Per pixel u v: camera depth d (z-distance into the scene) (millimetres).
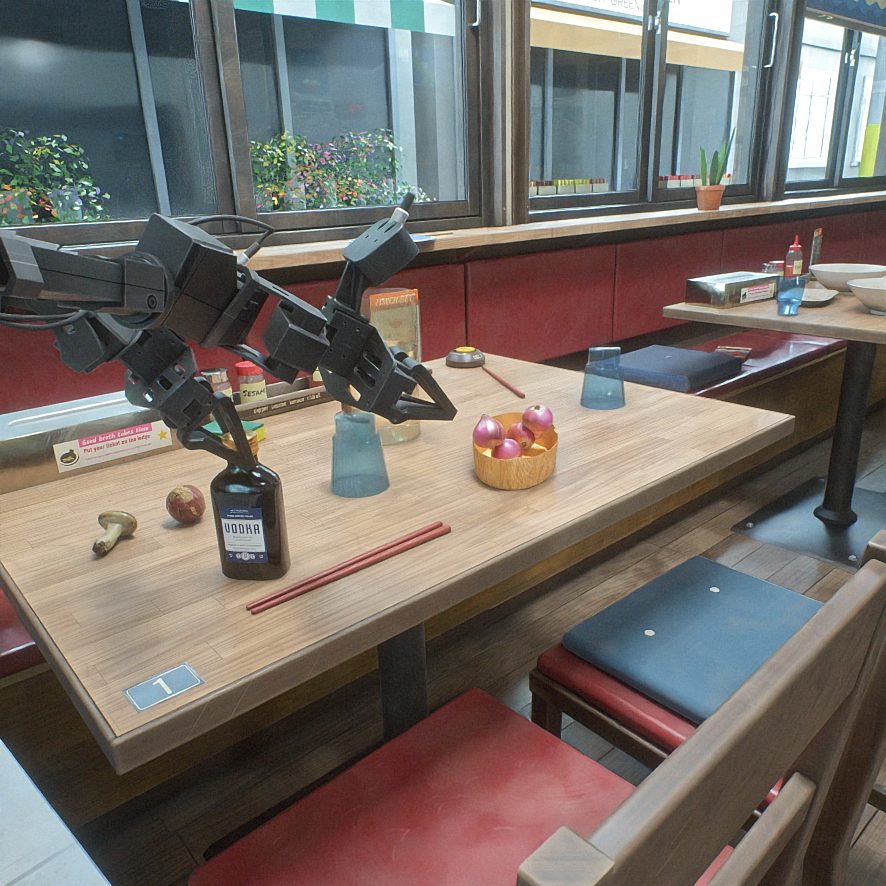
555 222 2241
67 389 1420
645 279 2582
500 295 2132
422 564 715
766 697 386
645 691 899
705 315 1958
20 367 1358
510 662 1702
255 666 571
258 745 1455
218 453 624
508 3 1980
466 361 1448
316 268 1757
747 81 3045
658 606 1043
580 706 939
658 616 1019
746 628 985
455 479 916
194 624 629
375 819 745
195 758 1331
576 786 776
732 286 1975
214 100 1599
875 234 3826
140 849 1252
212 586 689
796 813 569
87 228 1494
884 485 2572
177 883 1188
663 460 952
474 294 2063
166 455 1035
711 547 2193
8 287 325
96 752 1202
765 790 450
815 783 593
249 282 494
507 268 2125
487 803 759
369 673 1612
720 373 2312
